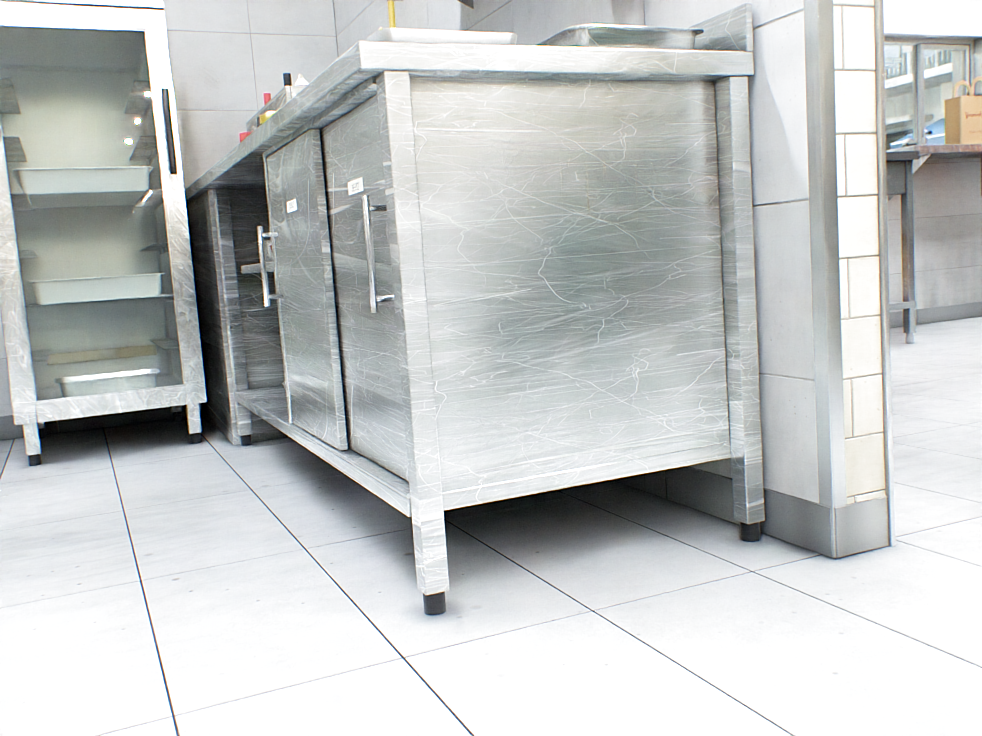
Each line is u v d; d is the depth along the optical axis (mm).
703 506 1896
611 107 1556
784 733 1037
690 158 1627
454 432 1481
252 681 1264
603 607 1437
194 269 3493
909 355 4075
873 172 1556
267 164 2152
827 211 1520
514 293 1507
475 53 1403
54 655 1407
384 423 1608
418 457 1416
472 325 1481
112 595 1657
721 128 1633
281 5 3803
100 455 3038
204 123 3713
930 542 1634
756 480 1685
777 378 1660
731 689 1146
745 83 1615
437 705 1156
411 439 1419
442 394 1468
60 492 2528
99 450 3132
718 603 1420
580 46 1562
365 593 1571
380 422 1629
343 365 1816
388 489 1541
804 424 1610
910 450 2321
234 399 3042
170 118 2908
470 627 1393
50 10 2808
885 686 1129
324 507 2161
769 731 1043
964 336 4633
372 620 1449
